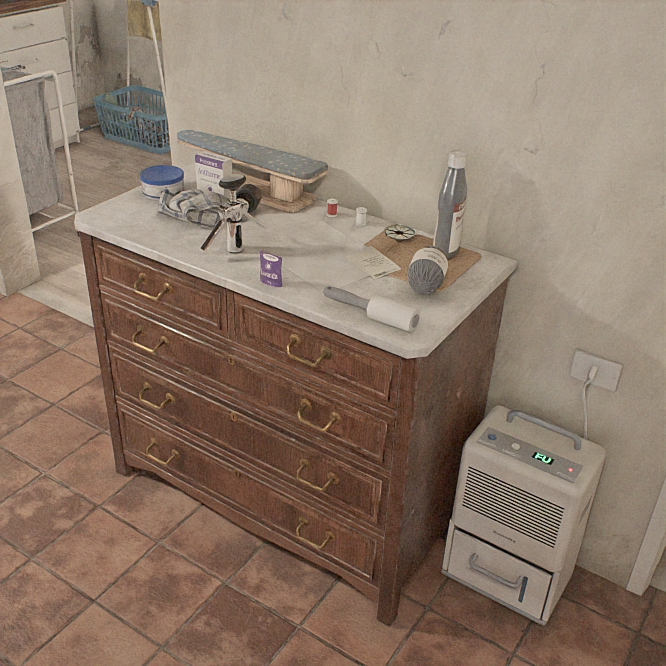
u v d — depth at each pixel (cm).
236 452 215.8
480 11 176.2
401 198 209.5
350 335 169.6
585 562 229.8
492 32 176.8
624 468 208.3
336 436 190.6
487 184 193.9
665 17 156.4
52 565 226.0
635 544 217.1
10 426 274.9
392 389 173.6
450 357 182.1
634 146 170.6
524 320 205.2
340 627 212.0
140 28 455.9
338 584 223.7
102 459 262.8
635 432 201.6
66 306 340.5
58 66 468.3
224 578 224.2
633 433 202.0
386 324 169.5
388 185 209.9
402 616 215.5
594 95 170.6
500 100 182.7
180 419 224.3
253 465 215.3
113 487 252.3
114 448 251.6
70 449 266.3
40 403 285.8
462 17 179.0
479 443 199.3
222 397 209.2
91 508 244.5
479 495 204.0
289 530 218.5
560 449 198.5
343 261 191.7
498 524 204.9
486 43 178.7
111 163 474.7
